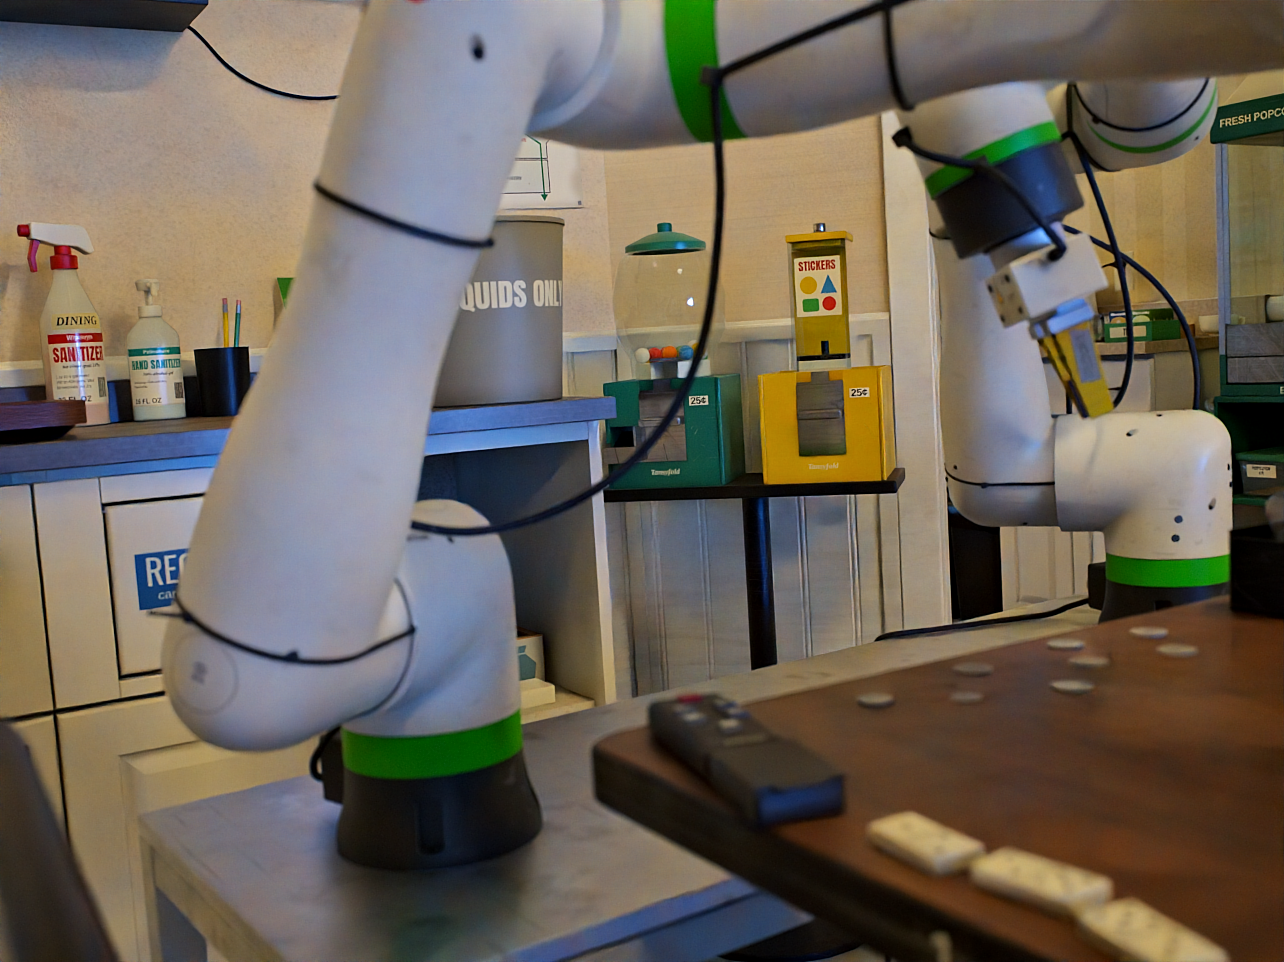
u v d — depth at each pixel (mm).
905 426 2330
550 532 2009
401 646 890
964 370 1518
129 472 1574
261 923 894
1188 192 3845
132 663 1571
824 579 2404
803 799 619
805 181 2343
